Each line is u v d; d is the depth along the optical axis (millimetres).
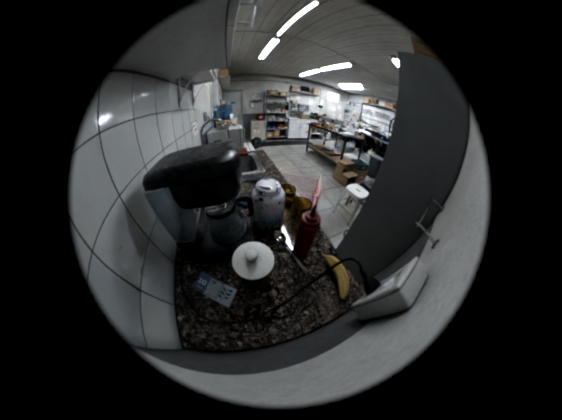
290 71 3010
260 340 186
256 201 417
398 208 475
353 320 150
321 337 142
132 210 174
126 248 124
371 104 3709
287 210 572
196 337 150
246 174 804
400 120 354
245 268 249
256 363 81
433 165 257
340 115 5361
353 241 828
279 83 3770
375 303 104
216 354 115
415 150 331
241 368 61
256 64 2354
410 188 397
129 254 127
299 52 1558
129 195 168
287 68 2718
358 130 4792
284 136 4957
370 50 732
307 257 398
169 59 119
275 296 294
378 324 75
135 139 178
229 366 64
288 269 364
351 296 278
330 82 3614
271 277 302
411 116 289
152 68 106
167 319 138
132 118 140
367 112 4145
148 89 161
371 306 109
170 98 332
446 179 200
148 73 116
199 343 137
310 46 1231
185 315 195
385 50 517
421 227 161
